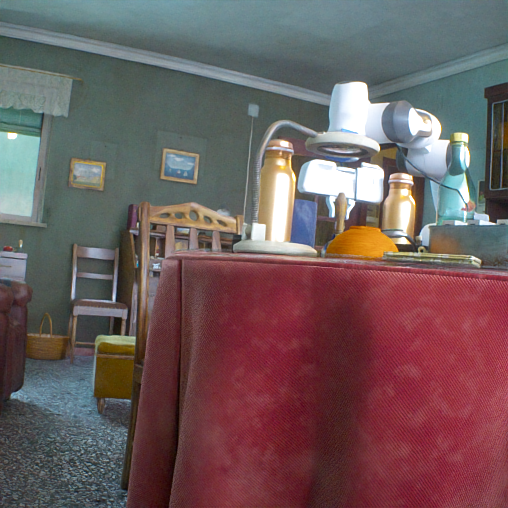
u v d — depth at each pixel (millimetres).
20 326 3057
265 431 891
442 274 828
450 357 804
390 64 5249
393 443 788
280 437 893
